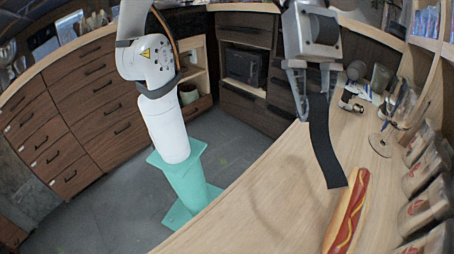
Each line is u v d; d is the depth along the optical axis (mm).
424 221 76
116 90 778
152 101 291
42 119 463
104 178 988
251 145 1225
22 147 371
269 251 148
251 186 214
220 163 1111
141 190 944
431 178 106
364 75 473
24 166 392
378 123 304
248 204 195
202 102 1362
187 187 506
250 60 1005
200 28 935
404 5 302
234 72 1169
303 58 190
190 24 868
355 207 145
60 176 637
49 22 1677
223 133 1328
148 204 874
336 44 168
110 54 650
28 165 431
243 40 884
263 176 225
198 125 1409
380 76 374
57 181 622
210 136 1306
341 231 130
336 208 160
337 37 151
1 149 222
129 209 835
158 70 264
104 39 581
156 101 294
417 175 138
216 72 1786
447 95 101
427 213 76
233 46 1128
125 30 230
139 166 1087
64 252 482
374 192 181
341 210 149
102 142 835
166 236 736
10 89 222
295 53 187
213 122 1433
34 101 392
